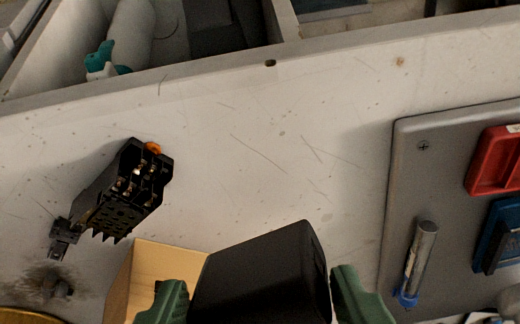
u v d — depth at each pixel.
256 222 0.299
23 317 0.350
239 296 0.192
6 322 0.341
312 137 0.247
